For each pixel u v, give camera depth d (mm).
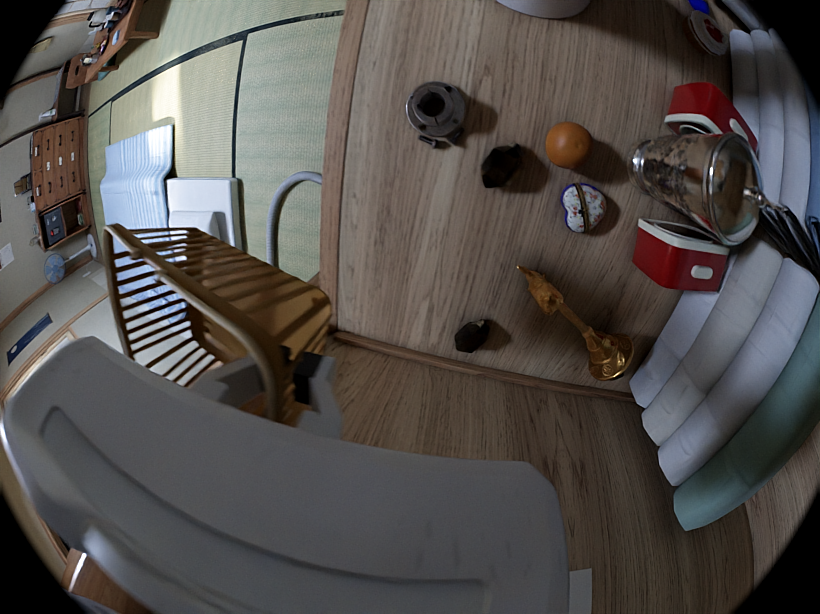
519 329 365
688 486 155
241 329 82
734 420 129
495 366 404
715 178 99
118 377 58
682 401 220
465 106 248
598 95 204
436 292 364
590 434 314
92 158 1245
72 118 844
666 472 199
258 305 106
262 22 732
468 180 288
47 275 1246
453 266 341
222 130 1034
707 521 107
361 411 319
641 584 108
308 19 727
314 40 782
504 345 383
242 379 96
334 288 392
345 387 347
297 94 916
